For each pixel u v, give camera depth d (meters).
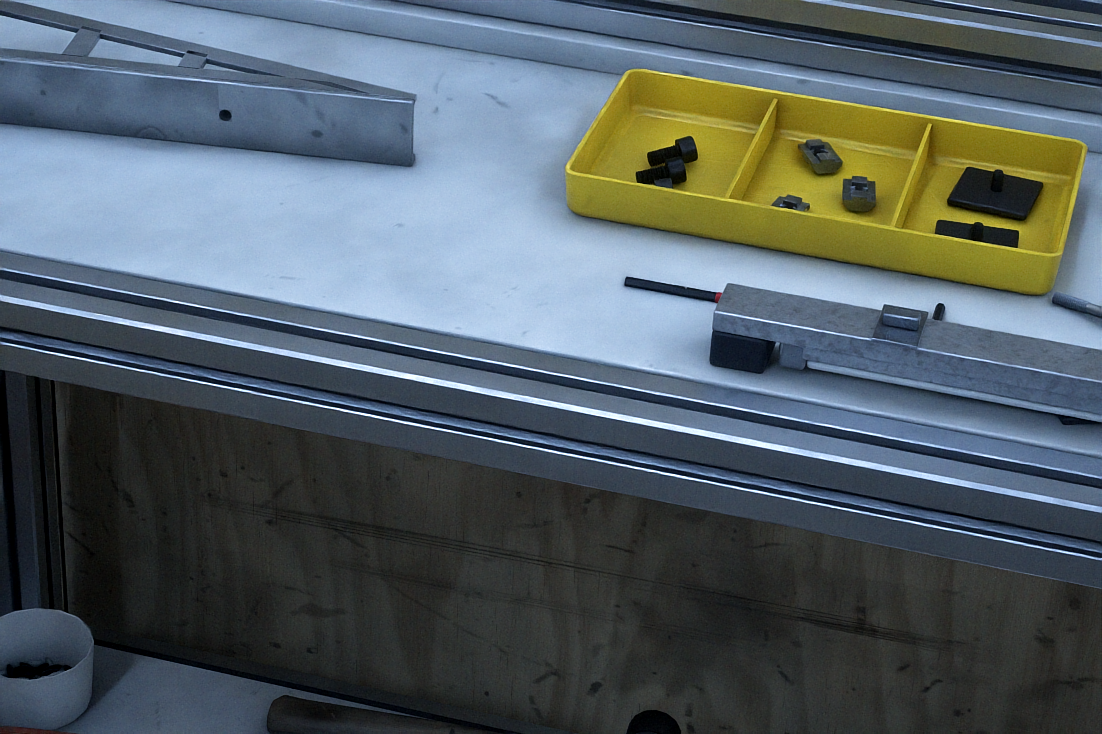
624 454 1.112
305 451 1.985
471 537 1.981
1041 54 1.326
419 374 1.111
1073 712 1.905
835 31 1.365
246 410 1.143
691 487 1.097
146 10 1.429
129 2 1.438
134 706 1.916
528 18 1.398
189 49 1.302
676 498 1.102
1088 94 1.330
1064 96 1.334
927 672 1.924
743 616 1.946
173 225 1.216
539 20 1.396
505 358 1.126
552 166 1.288
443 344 1.133
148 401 2.003
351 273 1.184
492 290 1.177
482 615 2.016
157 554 2.078
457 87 1.363
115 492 2.058
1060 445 1.087
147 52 1.382
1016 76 1.336
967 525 1.080
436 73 1.377
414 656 2.056
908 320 1.102
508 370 1.123
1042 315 1.182
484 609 2.012
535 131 1.322
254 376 1.148
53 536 1.977
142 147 1.284
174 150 1.283
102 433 2.032
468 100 1.350
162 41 1.308
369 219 1.230
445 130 1.318
